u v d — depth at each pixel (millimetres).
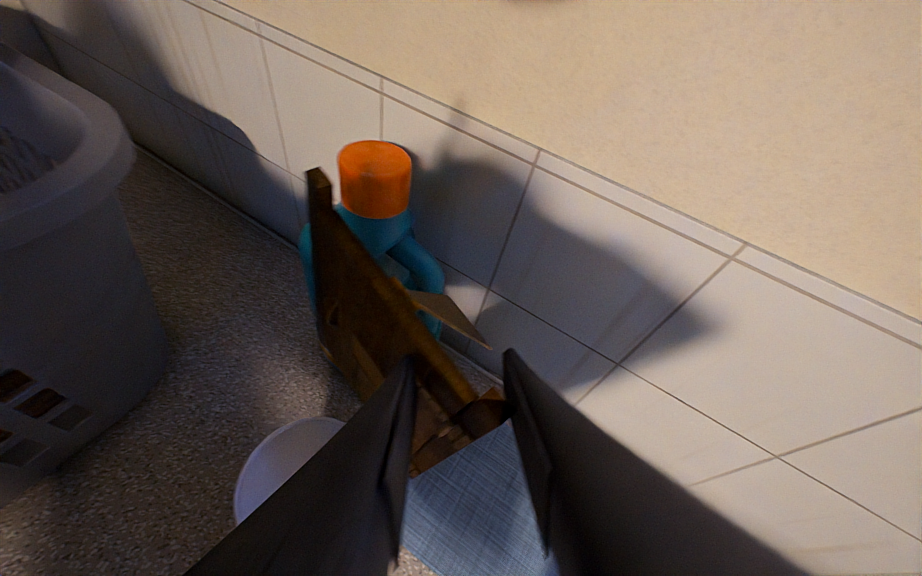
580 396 410
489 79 258
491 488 383
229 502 337
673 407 344
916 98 162
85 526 309
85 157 219
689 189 232
